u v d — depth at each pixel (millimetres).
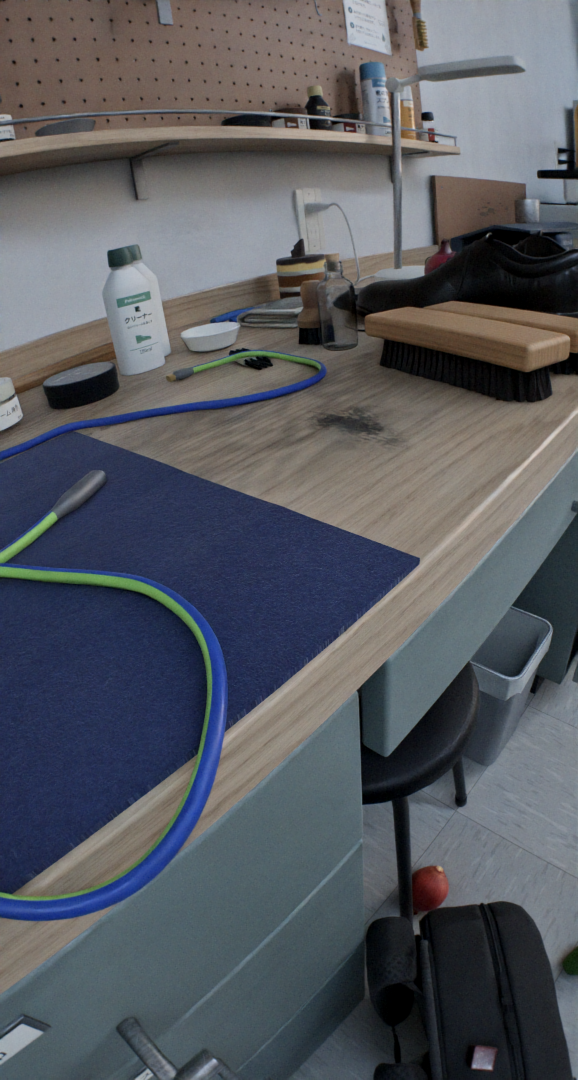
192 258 811
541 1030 309
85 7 509
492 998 337
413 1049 578
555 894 743
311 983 361
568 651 991
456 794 908
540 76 1480
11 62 485
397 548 242
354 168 997
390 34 902
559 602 959
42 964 137
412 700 279
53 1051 151
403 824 588
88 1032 164
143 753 159
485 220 1401
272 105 780
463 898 774
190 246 801
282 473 320
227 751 168
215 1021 251
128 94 609
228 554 246
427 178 1182
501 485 279
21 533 289
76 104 567
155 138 578
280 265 836
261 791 195
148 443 390
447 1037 318
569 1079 284
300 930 288
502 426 344
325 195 967
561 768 950
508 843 843
